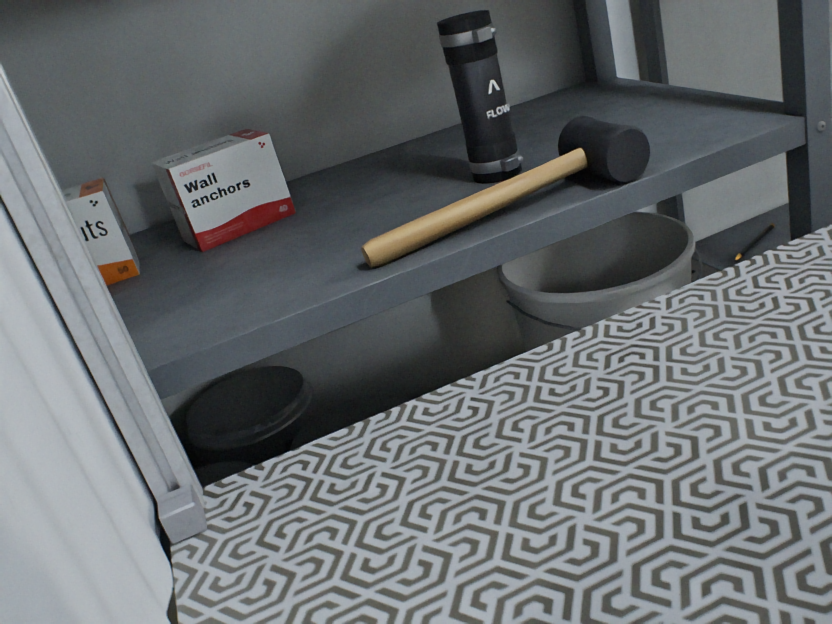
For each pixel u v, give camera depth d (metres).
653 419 0.613
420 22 1.141
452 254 0.753
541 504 0.557
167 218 1.090
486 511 0.563
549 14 1.214
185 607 0.545
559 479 0.576
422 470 0.621
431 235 0.769
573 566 0.501
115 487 0.520
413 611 0.497
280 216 0.962
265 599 0.535
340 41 1.105
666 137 0.914
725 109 0.958
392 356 1.297
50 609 0.336
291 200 0.965
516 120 1.130
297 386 1.076
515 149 0.907
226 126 1.082
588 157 0.815
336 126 1.141
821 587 0.447
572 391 0.670
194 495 0.616
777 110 0.911
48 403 0.464
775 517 0.499
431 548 0.543
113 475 0.523
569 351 0.728
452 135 1.136
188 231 0.929
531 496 0.567
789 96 0.879
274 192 0.951
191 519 0.606
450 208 0.777
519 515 0.552
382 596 0.514
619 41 1.276
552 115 1.111
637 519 0.524
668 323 0.732
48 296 0.550
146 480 0.615
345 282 0.747
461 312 1.322
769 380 0.624
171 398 1.174
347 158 1.162
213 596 0.549
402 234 0.759
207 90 1.058
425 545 0.547
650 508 0.530
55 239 0.540
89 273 0.549
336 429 0.961
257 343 0.705
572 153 0.819
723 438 0.576
